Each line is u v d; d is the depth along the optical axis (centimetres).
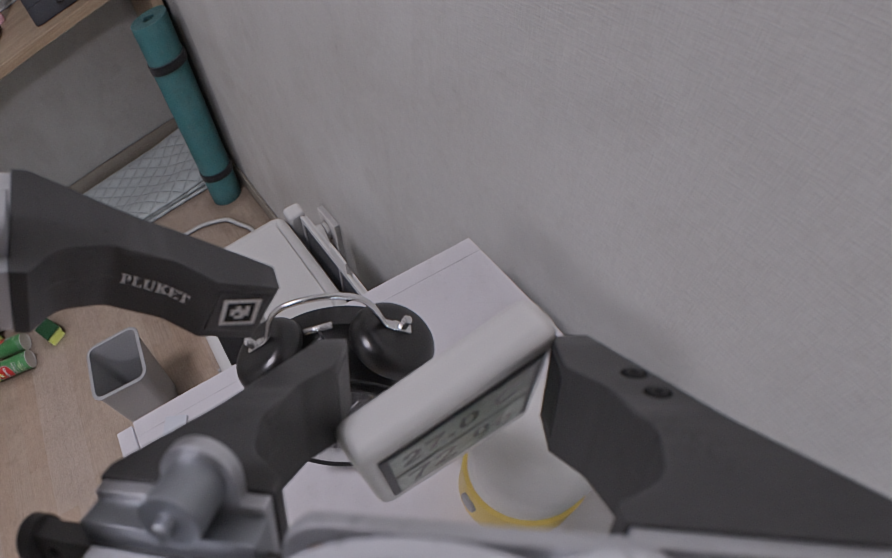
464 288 38.3
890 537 5.4
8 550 144.9
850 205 16.7
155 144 196.4
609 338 35.3
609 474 10.1
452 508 32.7
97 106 176.9
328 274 77.4
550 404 12.2
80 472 144.9
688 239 24.6
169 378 138.8
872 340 18.1
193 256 13.9
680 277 26.4
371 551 5.5
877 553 5.3
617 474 9.7
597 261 32.5
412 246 63.2
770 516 6.2
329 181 81.0
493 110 34.3
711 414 8.3
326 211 92.1
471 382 12.5
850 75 14.7
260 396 12.7
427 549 5.3
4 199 11.2
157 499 8.1
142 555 9.6
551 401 12.1
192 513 8.0
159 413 45.3
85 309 172.3
